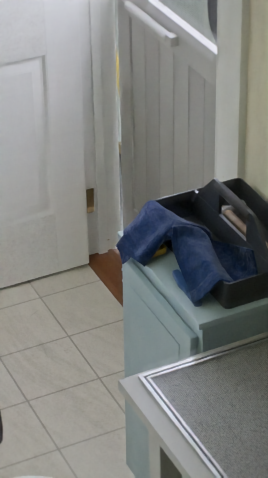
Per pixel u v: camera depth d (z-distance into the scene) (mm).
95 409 3818
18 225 4217
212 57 3537
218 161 3281
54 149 4134
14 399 3863
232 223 3114
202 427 2633
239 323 2877
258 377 2749
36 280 4367
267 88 2998
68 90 4050
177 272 2957
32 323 4170
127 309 3174
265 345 2838
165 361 3023
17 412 3814
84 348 4058
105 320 4175
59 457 3652
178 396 2703
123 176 4351
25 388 3903
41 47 3935
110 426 3755
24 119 4037
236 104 3114
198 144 3773
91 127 4219
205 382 2750
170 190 4041
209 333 2852
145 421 2670
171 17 3715
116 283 4328
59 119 4088
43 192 4206
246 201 3186
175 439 2605
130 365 3256
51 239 4303
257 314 2887
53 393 3882
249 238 2935
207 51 3555
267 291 2880
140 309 3086
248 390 2714
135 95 4104
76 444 3695
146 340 3102
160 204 3122
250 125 3120
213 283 2834
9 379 3940
